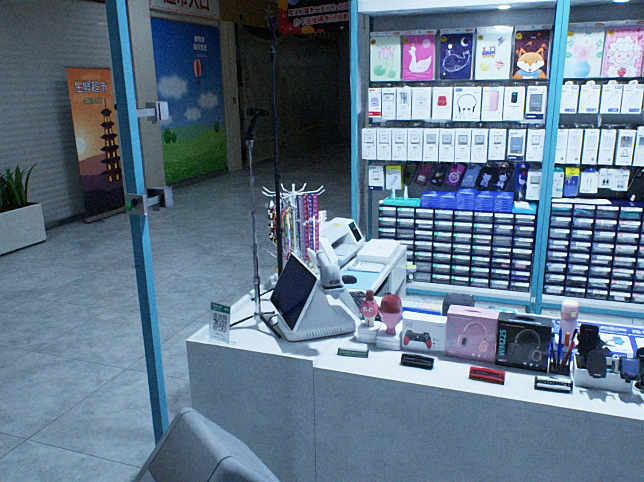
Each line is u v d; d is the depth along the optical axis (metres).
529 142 3.246
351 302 2.215
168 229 7.210
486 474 1.906
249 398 2.163
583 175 3.221
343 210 8.096
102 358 3.845
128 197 1.654
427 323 2.087
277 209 2.514
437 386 1.882
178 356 3.854
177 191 9.730
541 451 1.818
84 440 2.962
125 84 1.662
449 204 3.441
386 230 3.599
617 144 3.142
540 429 1.799
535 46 3.167
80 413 3.206
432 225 3.572
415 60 3.405
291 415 2.117
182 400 3.319
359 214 3.961
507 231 3.377
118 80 1.665
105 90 7.713
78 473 2.711
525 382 1.897
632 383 1.811
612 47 3.030
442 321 2.080
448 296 2.386
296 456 2.160
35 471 2.730
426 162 3.632
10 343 4.092
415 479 2.007
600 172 3.204
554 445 1.797
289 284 2.307
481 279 3.477
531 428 1.808
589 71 3.097
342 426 2.053
